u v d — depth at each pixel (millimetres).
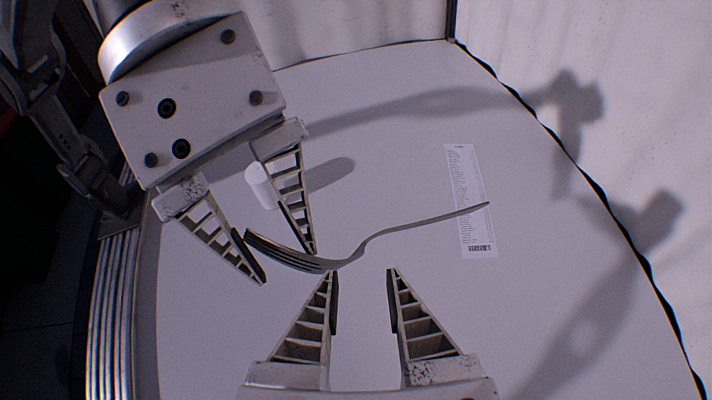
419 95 632
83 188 357
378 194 482
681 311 264
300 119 128
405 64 722
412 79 675
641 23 231
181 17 76
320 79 708
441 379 77
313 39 737
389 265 410
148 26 70
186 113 96
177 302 393
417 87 652
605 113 370
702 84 178
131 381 299
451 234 428
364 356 338
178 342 353
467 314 356
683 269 258
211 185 530
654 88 261
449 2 691
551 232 409
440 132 556
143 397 295
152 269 430
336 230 450
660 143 276
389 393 63
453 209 453
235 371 330
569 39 384
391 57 751
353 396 63
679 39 189
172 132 96
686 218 252
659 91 256
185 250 449
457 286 381
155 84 88
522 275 376
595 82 371
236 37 96
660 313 288
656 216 310
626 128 342
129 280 388
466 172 493
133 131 89
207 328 368
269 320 374
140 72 84
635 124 322
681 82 213
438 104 609
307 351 99
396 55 757
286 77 736
